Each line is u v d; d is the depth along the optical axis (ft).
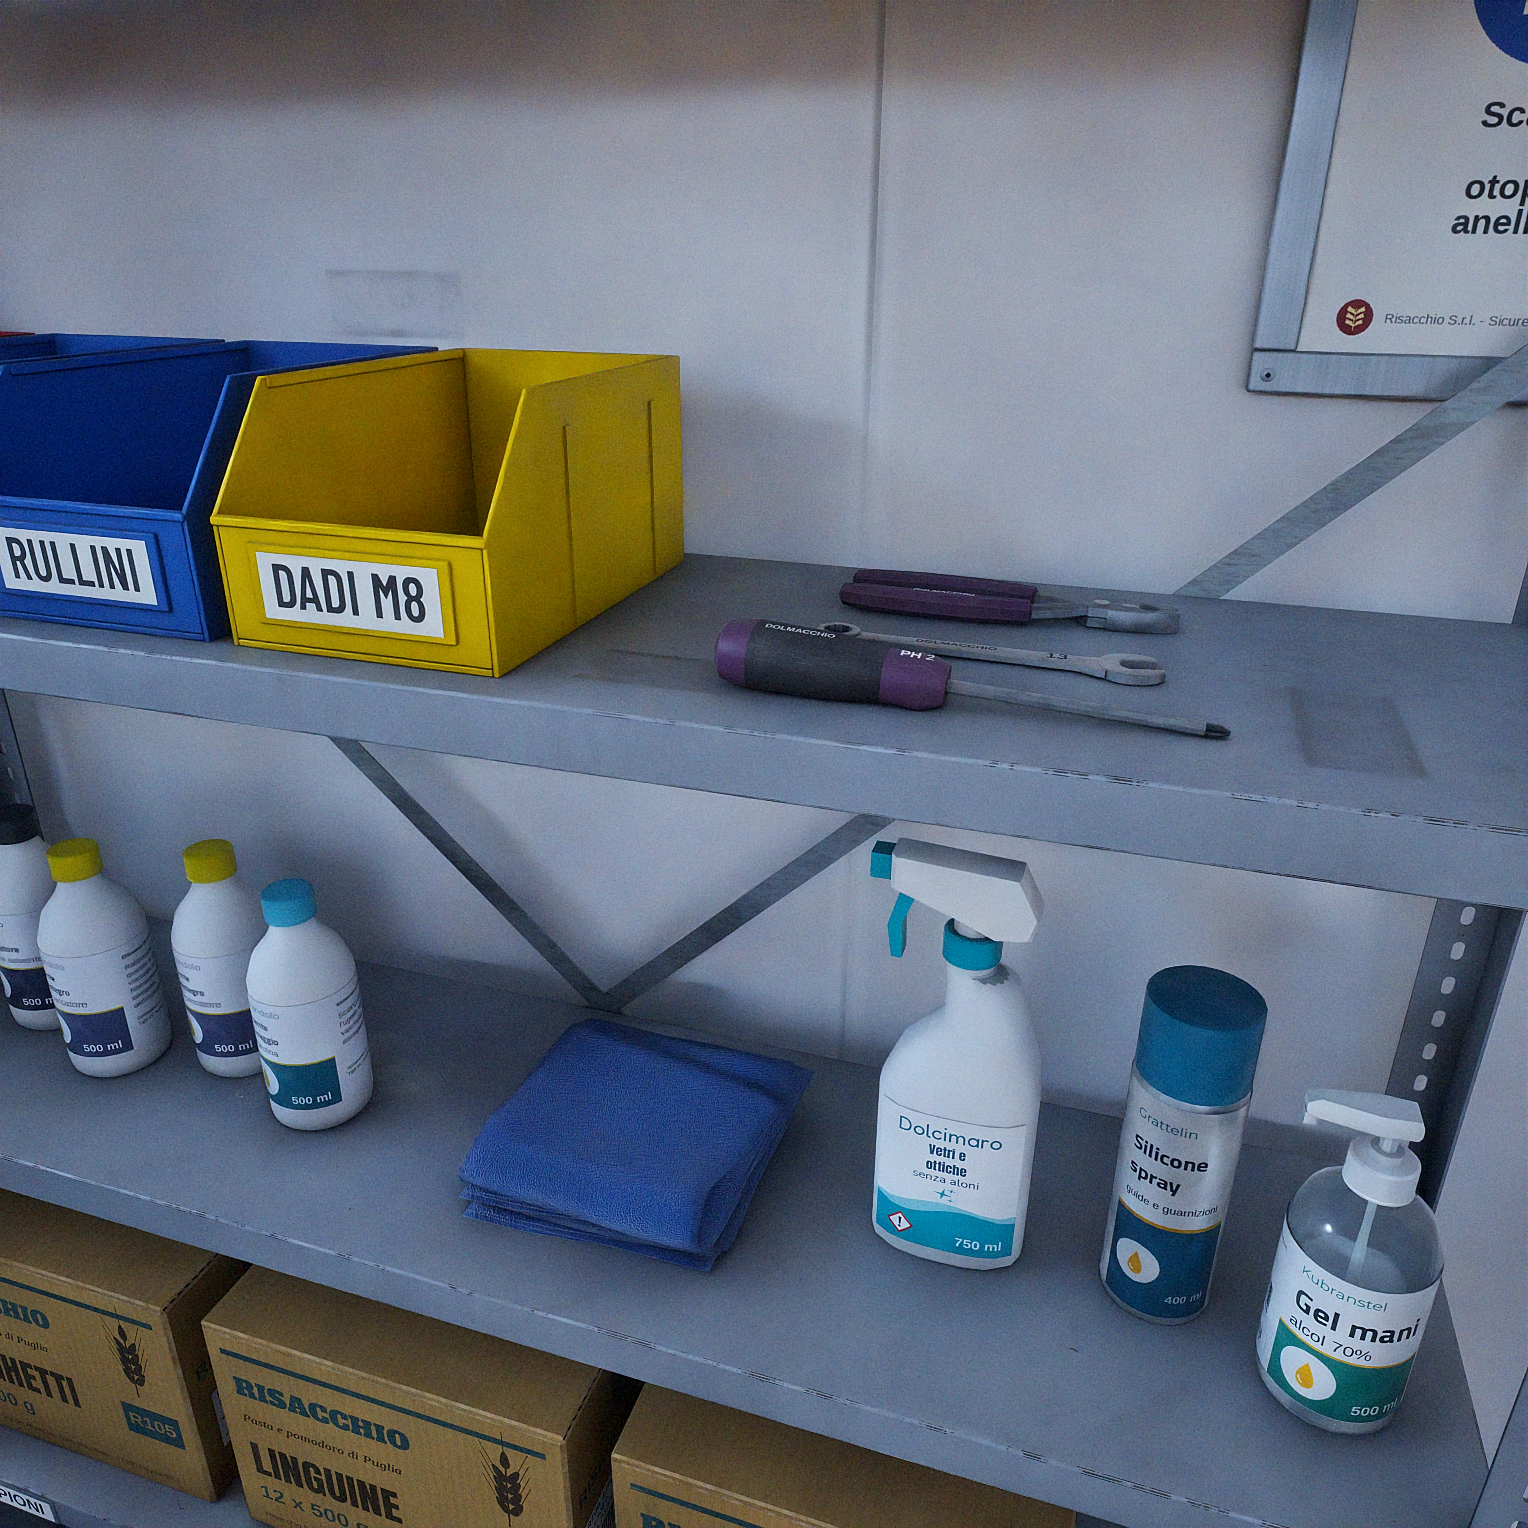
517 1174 2.396
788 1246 2.401
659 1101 2.592
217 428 1.925
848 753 1.594
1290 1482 1.949
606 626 2.065
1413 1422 2.050
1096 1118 2.757
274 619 1.898
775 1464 2.536
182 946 2.725
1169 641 2.004
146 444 2.388
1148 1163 2.118
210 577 1.952
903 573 2.221
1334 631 2.061
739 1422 2.624
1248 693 1.774
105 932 2.739
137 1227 2.563
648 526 2.283
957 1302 2.276
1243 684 1.811
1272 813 1.446
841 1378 2.123
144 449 2.385
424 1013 3.117
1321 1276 1.930
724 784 1.674
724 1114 2.556
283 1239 2.416
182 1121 2.731
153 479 2.416
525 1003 3.160
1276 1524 1.885
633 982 3.073
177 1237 2.530
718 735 1.646
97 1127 2.711
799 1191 2.540
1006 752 1.564
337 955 2.613
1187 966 2.135
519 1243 2.404
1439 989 2.419
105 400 2.282
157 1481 3.223
